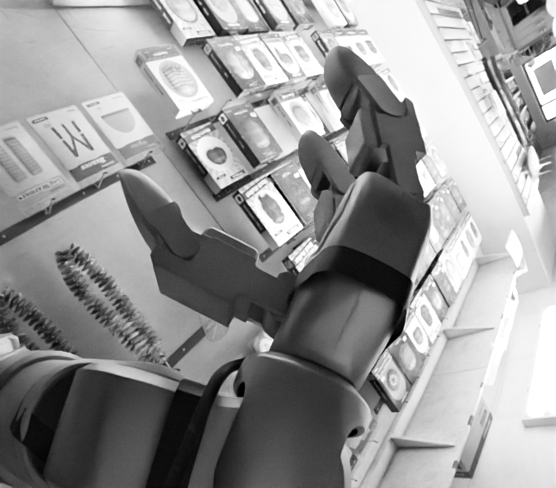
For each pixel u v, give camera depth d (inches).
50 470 3.75
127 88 44.86
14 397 4.69
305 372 4.63
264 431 4.35
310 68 65.15
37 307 35.84
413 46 91.35
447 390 80.30
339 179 7.75
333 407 4.70
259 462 4.23
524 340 111.81
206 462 4.33
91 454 3.70
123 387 3.95
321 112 75.19
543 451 78.31
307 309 4.93
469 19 163.76
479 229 123.59
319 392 4.63
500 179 108.15
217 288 5.18
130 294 43.82
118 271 42.93
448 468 63.36
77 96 39.97
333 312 4.90
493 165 106.13
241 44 52.88
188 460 3.88
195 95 45.81
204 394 4.20
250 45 54.32
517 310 126.47
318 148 7.87
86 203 40.43
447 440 68.77
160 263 4.98
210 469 4.34
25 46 36.10
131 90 45.28
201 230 51.97
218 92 56.26
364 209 4.92
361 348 5.07
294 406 4.49
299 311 4.96
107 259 42.02
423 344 77.98
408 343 73.62
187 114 46.75
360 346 5.06
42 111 37.00
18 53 35.55
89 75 41.16
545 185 209.22
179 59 44.28
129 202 5.25
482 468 85.55
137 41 46.30
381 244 4.91
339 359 4.98
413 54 92.95
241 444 4.30
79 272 36.35
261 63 55.63
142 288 45.02
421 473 66.29
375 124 5.56
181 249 5.12
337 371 5.03
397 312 5.12
